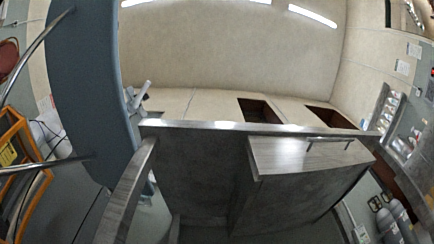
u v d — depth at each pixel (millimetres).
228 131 360
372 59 1380
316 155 301
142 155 291
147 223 600
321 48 2172
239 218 373
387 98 1120
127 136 373
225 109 1896
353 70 1926
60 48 198
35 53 497
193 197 526
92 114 327
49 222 323
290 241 550
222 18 1973
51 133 476
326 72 2441
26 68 426
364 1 989
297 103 2419
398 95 895
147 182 496
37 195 262
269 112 2158
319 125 1733
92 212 565
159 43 2150
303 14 1837
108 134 367
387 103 1214
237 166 430
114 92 299
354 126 1900
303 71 2466
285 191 313
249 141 340
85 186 701
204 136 366
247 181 322
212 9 1878
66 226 389
